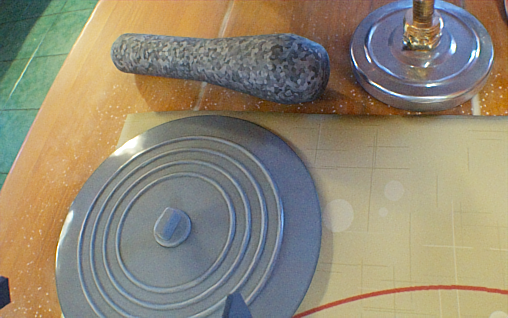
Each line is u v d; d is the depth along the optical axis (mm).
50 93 312
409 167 207
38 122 299
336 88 244
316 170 219
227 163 229
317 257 193
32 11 2204
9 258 243
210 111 258
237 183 220
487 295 167
